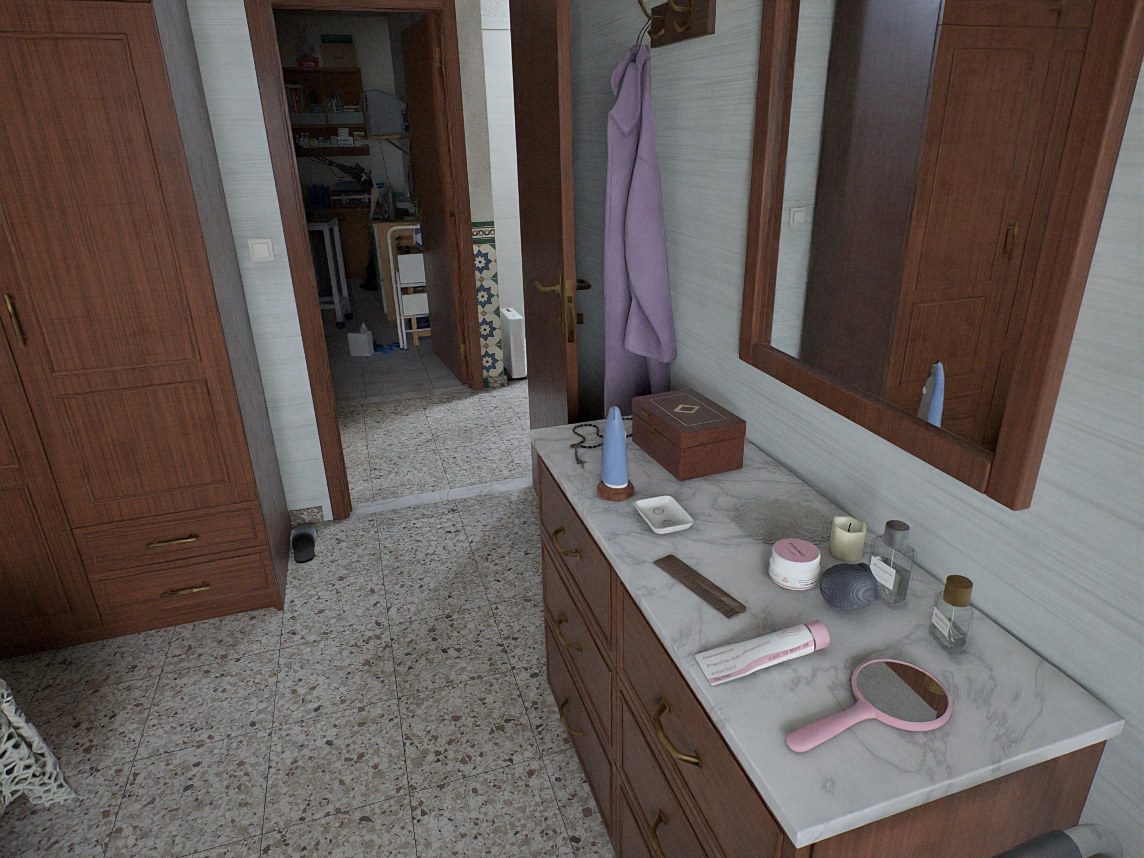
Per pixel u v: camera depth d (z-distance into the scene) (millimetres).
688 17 1593
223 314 2057
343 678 2083
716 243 1655
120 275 1875
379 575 2562
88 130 1745
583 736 1621
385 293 5869
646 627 1096
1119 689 864
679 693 1012
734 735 832
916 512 1152
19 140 1710
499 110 4826
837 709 865
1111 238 801
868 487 1257
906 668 914
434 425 3851
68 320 1875
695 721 969
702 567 1148
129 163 1795
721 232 1626
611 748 1405
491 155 4913
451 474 3301
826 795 755
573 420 2199
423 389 4387
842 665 935
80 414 1963
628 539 1229
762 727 842
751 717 856
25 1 1624
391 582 2521
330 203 7375
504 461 3420
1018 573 981
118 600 2180
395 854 1574
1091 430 854
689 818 1041
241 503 2192
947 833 830
